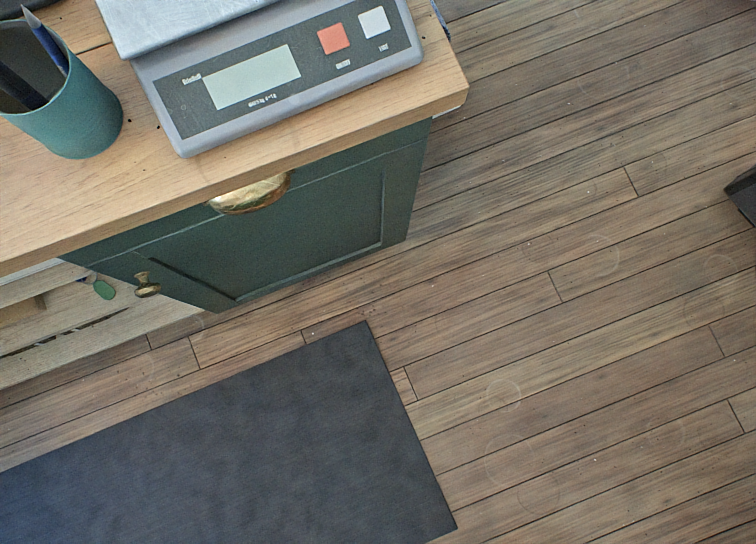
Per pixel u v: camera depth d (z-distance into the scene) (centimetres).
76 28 58.9
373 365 144.6
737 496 140.8
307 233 102.1
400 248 149.4
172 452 141.4
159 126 57.3
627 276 148.5
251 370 144.4
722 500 140.6
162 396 143.9
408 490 140.2
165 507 139.7
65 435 142.5
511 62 156.8
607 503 140.5
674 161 152.9
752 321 146.9
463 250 149.4
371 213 105.7
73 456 141.4
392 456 141.4
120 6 51.2
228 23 53.1
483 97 155.4
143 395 143.9
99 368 144.9
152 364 145.0
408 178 90.8
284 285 133.7
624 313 147.1
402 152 78.4
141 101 57.8
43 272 85.6
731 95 155.5
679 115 154.7
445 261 148.9
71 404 143.6
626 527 139.6
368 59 55.2
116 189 56.5
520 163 152.8
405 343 145.9
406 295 147.7
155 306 136.1
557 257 149.2
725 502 140.6
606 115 154.7
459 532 139.4
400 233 127.8
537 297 147.6
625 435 142.8
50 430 142.7
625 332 146.4
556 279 148.3
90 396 143.9
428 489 140.4
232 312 146.9
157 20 51.1
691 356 145.6
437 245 149.6
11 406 143.5
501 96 155.4
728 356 146.0
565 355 145.5
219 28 53.0
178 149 54.5
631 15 158.8
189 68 52.9
